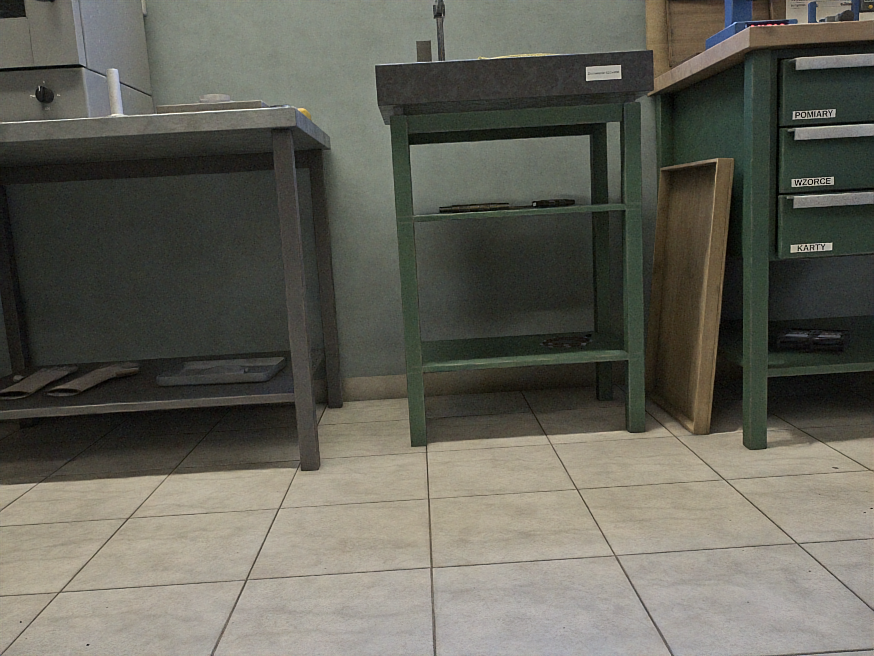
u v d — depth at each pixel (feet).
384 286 7.640
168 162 7.180
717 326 5.924
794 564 3.892
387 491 5.235
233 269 7.573
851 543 4.084
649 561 4.014
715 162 5.837
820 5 7.219
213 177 7.430
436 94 5.693
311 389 5.650
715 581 3.768
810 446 5.649
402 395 7.804
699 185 6.353
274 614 3.697
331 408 7.565
